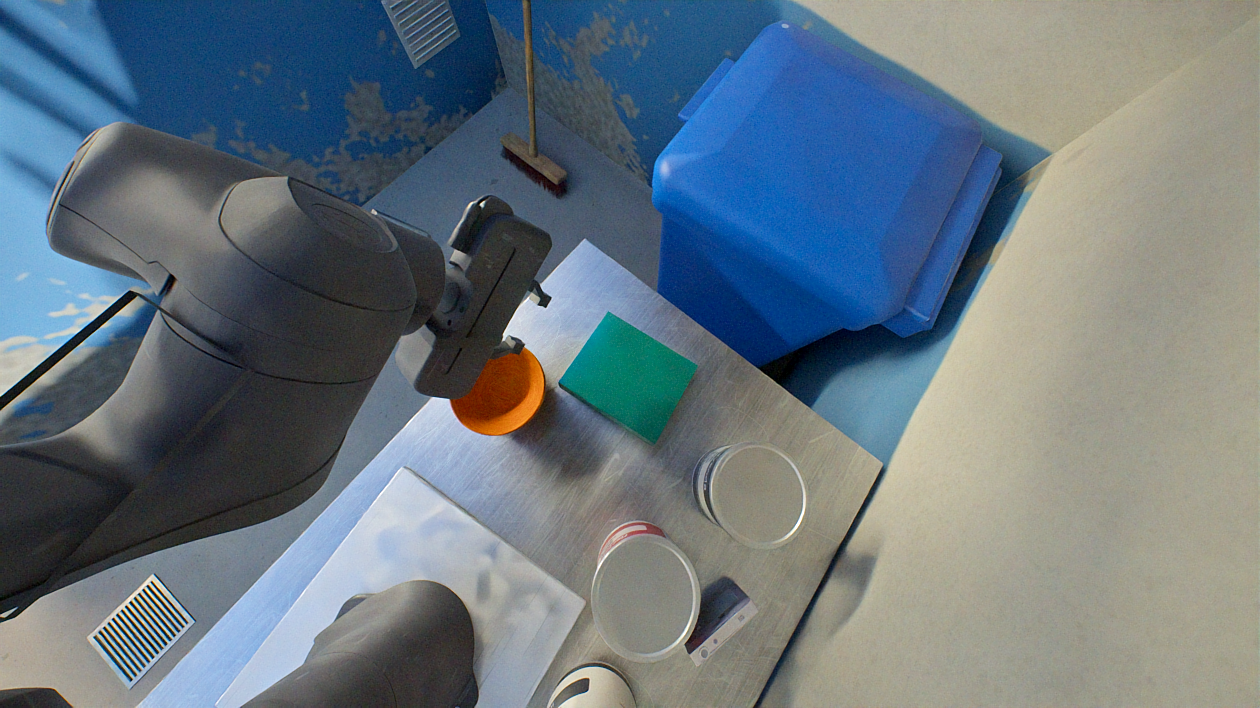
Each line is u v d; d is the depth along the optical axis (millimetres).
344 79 1247
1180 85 559
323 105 1245
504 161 1680
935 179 679
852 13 788
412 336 376
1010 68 703
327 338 186
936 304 650
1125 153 565
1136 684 229
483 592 469
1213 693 205
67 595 1147
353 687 298
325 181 1396
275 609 460
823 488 537
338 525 489
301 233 179
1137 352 358
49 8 765
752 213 642
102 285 1082
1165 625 234
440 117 1611
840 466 547
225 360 172
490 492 510
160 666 1112
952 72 758
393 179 1612
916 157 683
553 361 566
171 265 172
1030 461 378
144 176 184
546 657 454
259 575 1190
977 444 448
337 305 183
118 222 177
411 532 483
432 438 525
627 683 451
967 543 379
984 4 665
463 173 1650
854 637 419
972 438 460
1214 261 352
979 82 744
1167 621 235
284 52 1089
